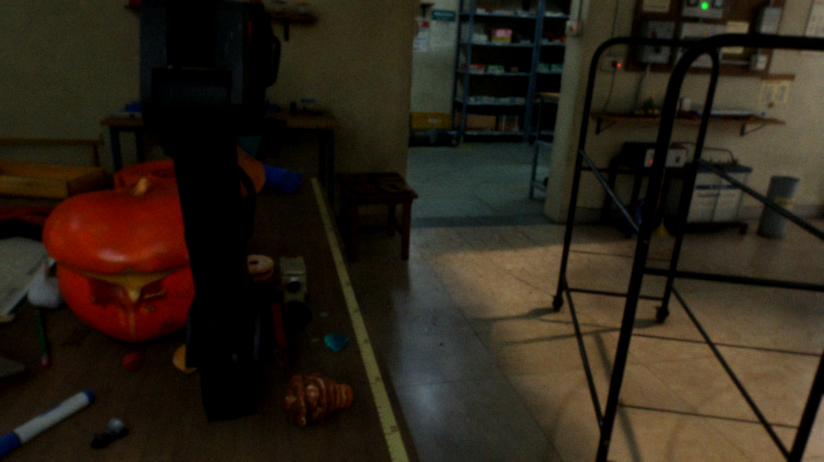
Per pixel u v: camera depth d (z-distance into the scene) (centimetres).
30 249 108.1
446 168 563.7
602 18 366.4
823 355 140.5
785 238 406.6
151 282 73.7
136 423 63.9
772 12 385.5
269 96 333.5
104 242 71.0
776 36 119.4
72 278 73.5
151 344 79.6
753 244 389.9
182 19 50.4
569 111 388.6
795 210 456.6
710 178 394.4
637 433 192.2
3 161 152.4
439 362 227.2
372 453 61.4
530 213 431.4
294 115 311.7
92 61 305.8
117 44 306.0
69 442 60.4
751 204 445.3
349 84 342.2
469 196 468.4
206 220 56.0
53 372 72.1
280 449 61.2
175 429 63.3
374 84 345.7
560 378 221.1
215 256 58.5
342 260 112.6
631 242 379.9
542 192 493.8
